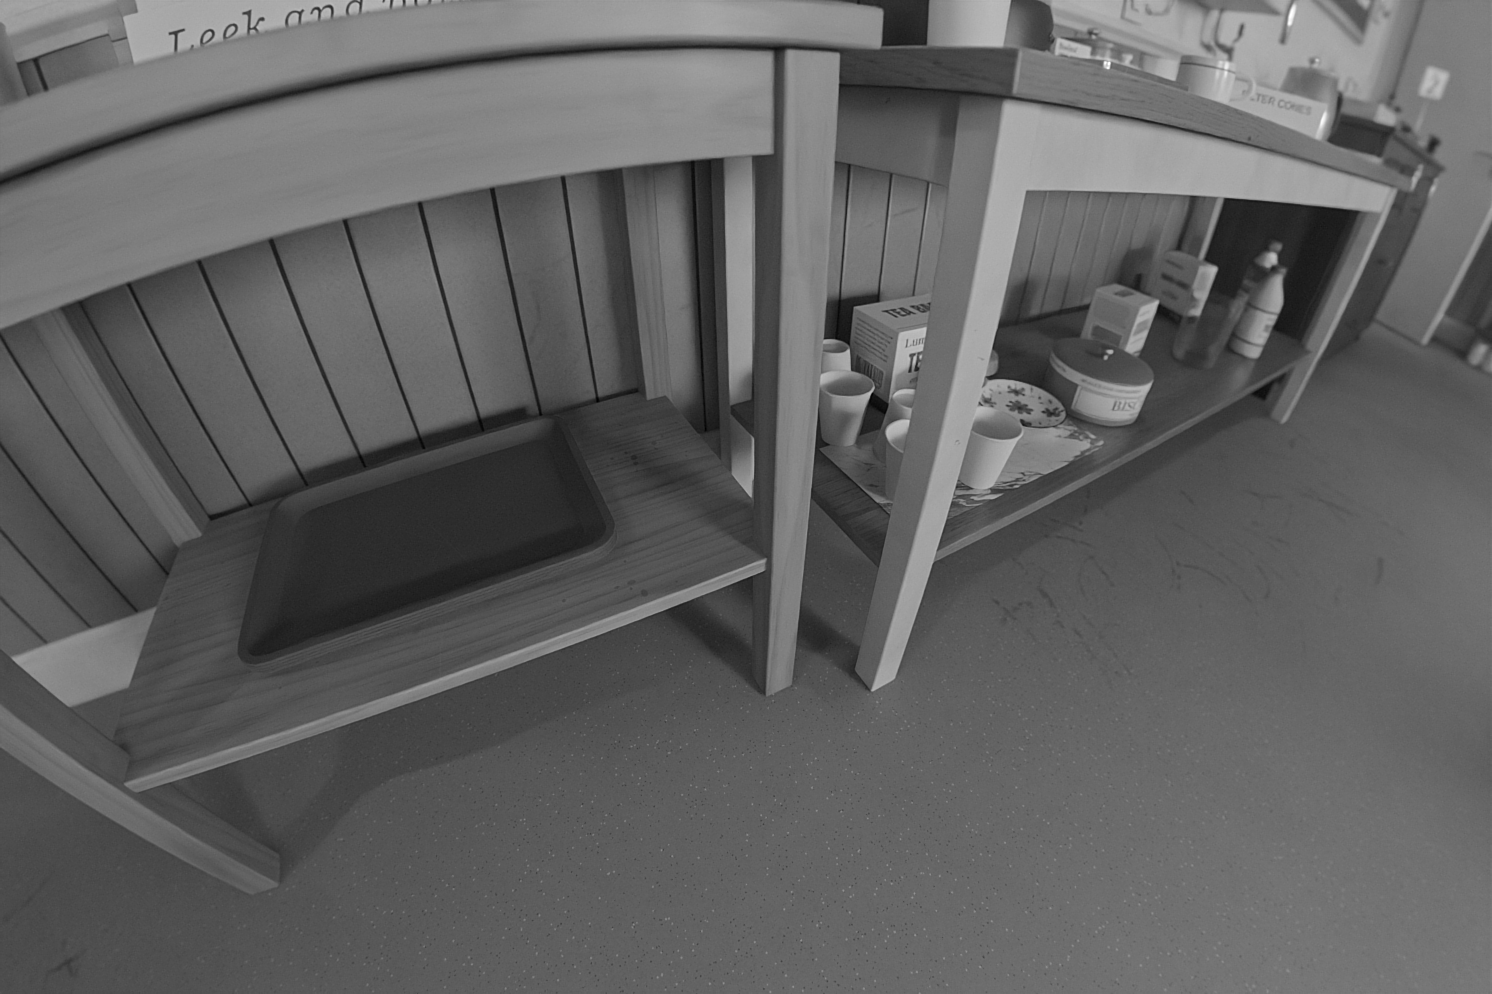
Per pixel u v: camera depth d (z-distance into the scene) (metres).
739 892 0.576
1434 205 1.844
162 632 0.512
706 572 0.599
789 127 0.345
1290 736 0.653
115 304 0.499
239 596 0.562
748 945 0.530
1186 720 0.701
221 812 0.598
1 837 0.494
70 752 0.323
